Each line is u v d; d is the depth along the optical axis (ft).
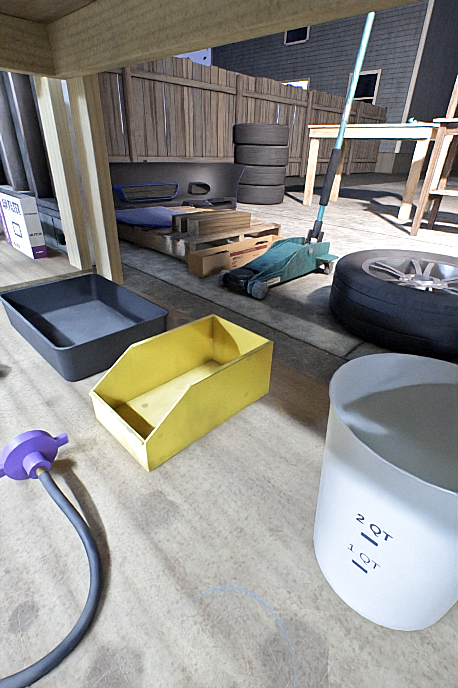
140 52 1.854
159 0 1.653
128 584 1.068
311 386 1.996
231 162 23.066
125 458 1.497
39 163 6.467
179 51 1.756
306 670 0.905
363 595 0.951
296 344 3.756
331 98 28.316
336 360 3.493
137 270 5.800
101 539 1.187
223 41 1.566
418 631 0.986
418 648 0.952
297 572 1.114
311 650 0.941
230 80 20.939
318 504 1.090
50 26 2.374
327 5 1.168
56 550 1.151
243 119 22.712
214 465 1.478
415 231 8.869
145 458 1.404
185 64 18.599
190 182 12.105
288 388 1.972
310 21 1.287
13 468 1.314
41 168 6.519
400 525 0.756
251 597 1.048
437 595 0.846
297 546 1.187
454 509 0.672
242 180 12.840
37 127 6.248
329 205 13.523
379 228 9.701
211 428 1.650
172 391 1.894
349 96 5.238
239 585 1.076
